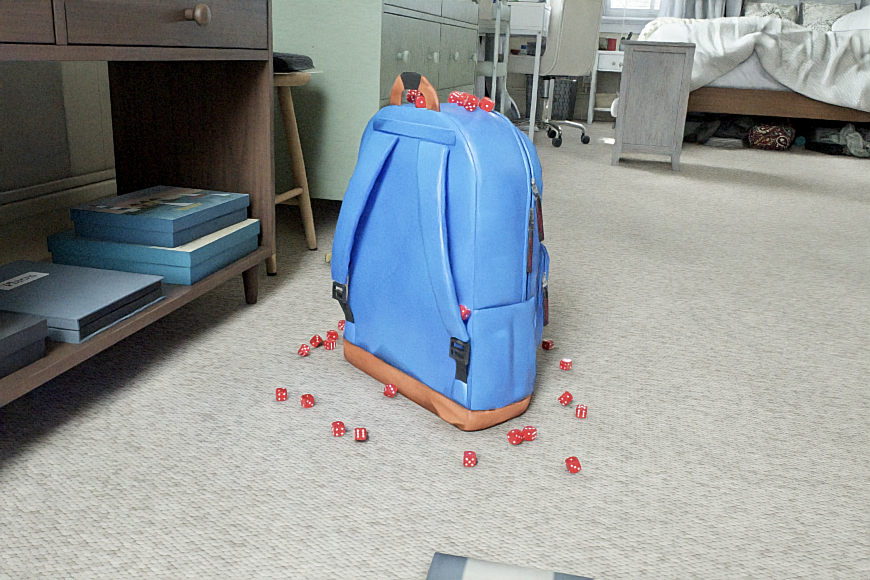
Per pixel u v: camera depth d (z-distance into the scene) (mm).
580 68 4576
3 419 1066
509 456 1034
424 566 806
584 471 1005
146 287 1180
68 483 923
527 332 1113
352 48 1983
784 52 4559
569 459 1001
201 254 1312
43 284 1151
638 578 803
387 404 1167
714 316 1644
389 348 1209
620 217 2619
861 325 1632
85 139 1624
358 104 2020
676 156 3784
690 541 869
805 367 1389
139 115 1549
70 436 1030
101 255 1313
